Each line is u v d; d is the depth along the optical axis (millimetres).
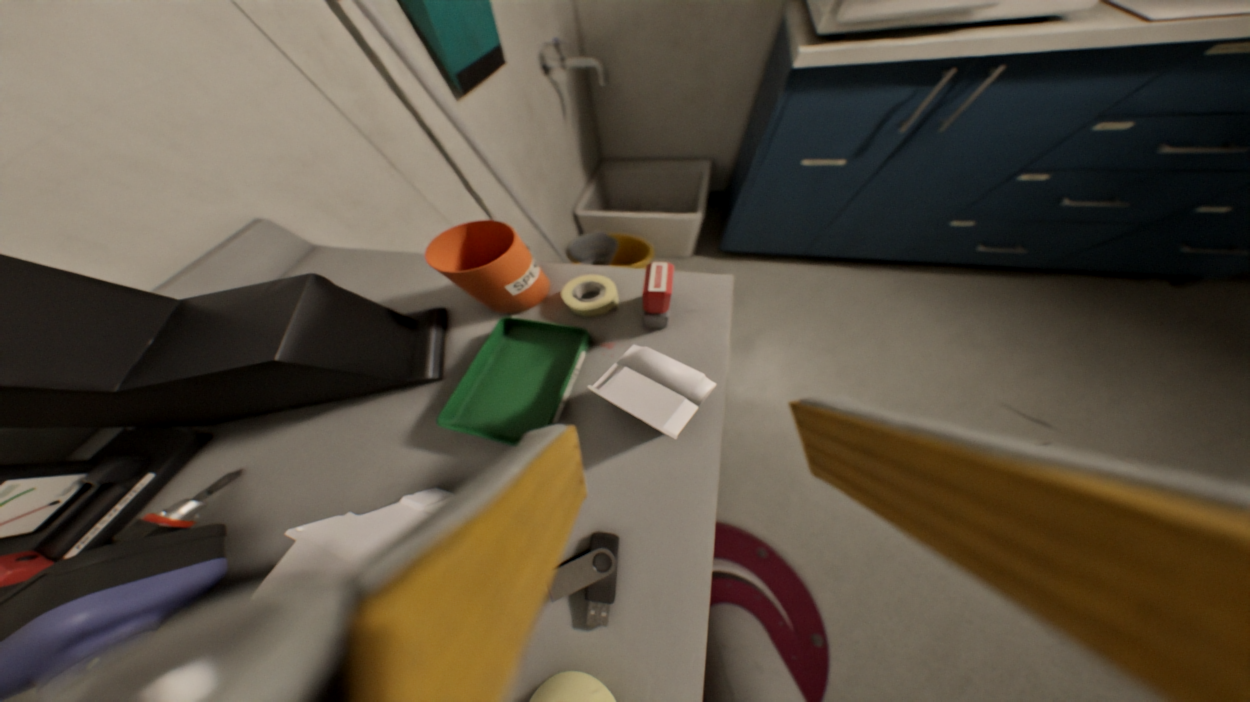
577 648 158
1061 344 1016
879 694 643
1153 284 1100
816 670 645
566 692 141
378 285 345
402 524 158
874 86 657
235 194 340
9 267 142
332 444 240
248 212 353
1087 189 787
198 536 189
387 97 475
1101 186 774
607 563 170
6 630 136
